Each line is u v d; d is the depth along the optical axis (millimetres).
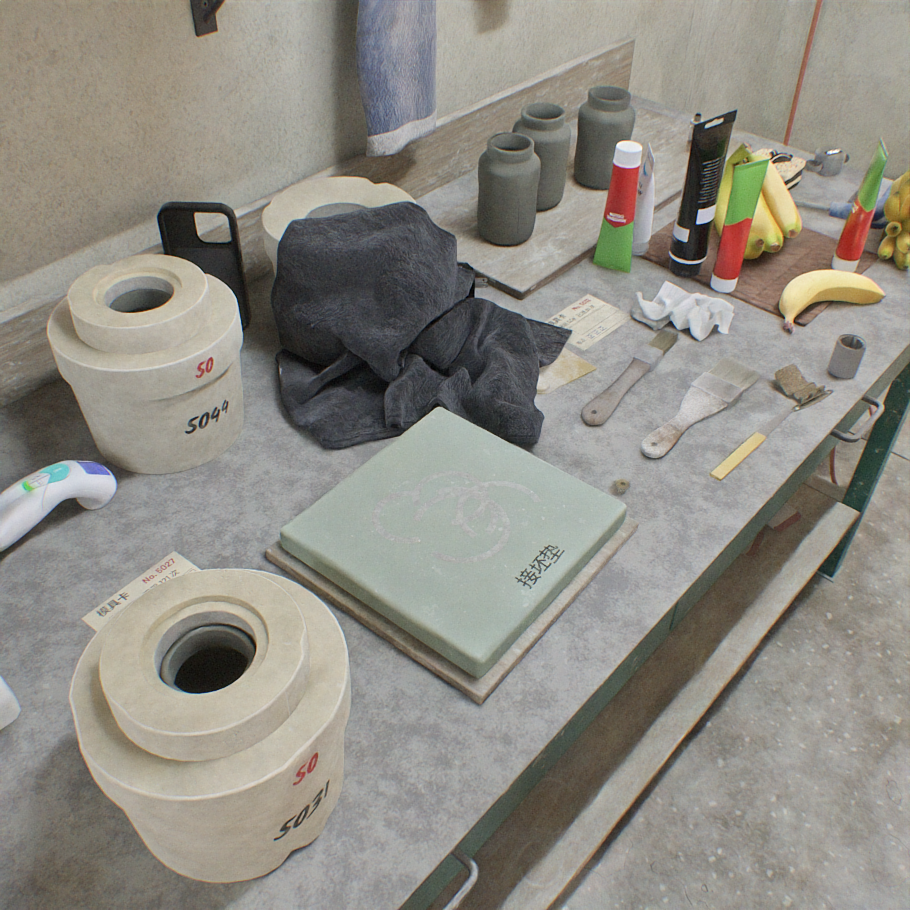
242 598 653
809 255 1349
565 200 1429
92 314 898
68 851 699
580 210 1407
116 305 947
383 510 908
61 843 703
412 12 1195
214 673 702
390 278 1056
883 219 1441
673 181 1484
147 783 583
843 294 1245
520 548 876
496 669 811
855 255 1294
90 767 606
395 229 1077
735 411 1094
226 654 691
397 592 835
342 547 872
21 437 1031
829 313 1248
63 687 801
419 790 741
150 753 598
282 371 1094
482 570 856
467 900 1267
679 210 1238
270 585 662
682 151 1564
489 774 752
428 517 903
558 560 867
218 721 582
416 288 1058
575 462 1023
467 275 1158
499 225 1297
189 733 576
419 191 1448
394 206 1091
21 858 694
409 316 1052
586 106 1395
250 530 939
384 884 687
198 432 972
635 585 899
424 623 811
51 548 915
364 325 1056
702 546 938
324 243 1048
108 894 677
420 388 1071
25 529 895
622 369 1148
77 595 874
